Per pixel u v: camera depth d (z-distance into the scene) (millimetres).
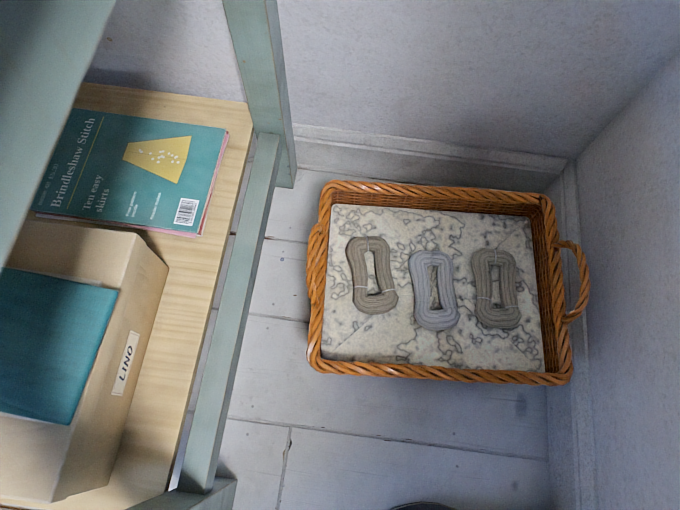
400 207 840
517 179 1015
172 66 840
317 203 1035
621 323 719
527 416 886
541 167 965
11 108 204
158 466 626
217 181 788
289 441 856
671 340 606
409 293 780
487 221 836
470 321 766
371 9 673
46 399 494
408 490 833
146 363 675
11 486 489
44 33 218
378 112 888
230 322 719
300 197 1039
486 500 831
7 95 201
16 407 491
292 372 899
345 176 1062
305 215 1023
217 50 789
